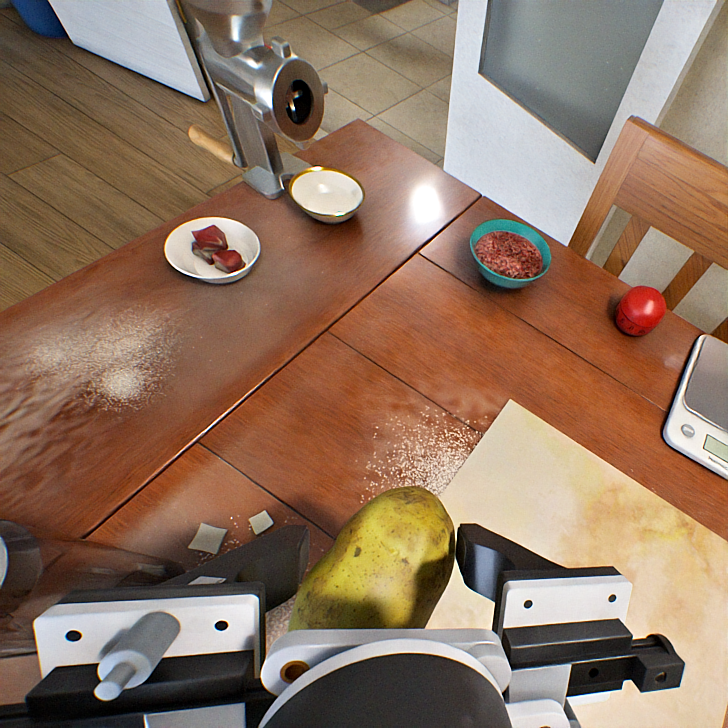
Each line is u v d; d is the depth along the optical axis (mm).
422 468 414
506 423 453
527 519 411
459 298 521
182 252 447
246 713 91
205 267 455
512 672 108
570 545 409
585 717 347
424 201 585
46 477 342
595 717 349
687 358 562
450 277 533
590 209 594
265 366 426
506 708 88
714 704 374
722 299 1228
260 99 412
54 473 345
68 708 83
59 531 328
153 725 83
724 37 828
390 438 421
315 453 398
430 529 170
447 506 399
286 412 409
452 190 608
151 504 350
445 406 450
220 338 428
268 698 91
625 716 354
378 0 2323
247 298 456
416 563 162
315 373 434
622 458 470
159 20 1445
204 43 416
